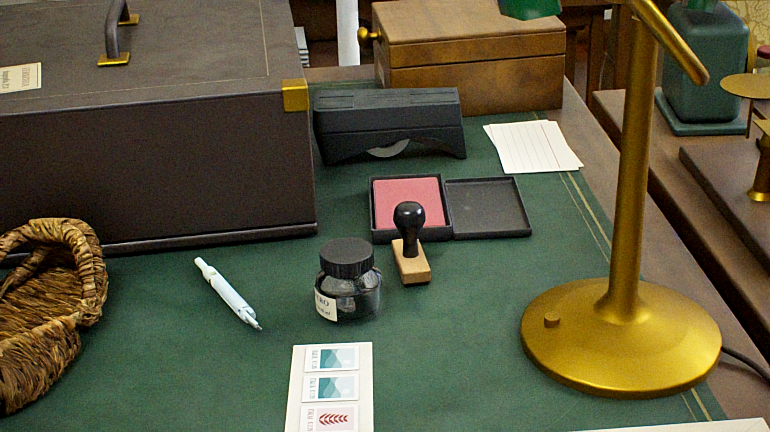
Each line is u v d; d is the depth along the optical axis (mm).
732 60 1096
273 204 895
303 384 727
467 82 1133
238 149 866
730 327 770
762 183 954
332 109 1017
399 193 960
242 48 943
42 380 720
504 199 965
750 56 1101
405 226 828
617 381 701
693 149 1064
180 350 772
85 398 724
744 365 728
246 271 871
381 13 1184
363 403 706
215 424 693
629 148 681
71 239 804
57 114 829
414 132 1028
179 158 862
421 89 1053
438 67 1119
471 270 859
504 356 749
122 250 895
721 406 689
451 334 777
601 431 670
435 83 1128
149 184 869
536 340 747
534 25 1123
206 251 905
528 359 745
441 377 730
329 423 688
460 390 716
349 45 1546
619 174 698
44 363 726
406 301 820
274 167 878
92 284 798
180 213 886
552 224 924
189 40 970
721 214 970
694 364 713
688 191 1014
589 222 924
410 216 825
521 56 1127
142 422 698
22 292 828
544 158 1044
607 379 703
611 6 2478
